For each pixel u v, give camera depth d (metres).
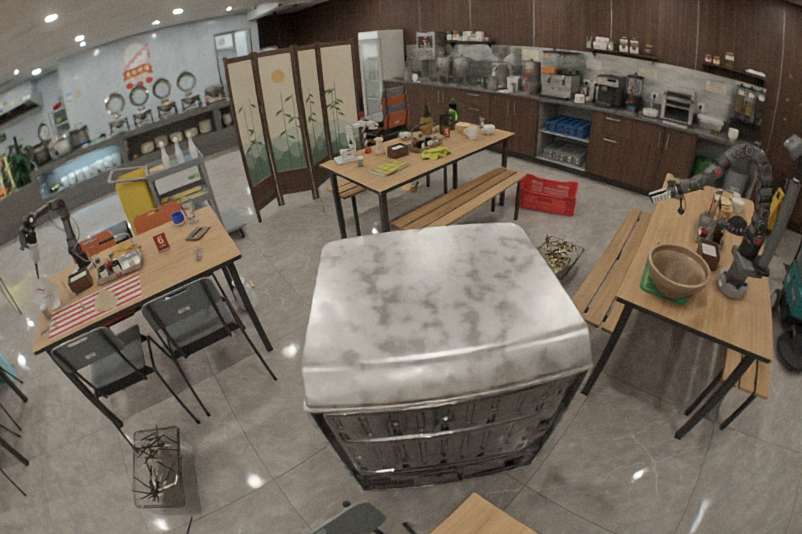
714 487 0.696
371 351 0.740
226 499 0.924
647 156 3.111
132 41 4.928
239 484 1.014
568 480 1.022
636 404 1.293
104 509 0.586
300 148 3.373
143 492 0.679
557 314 0.803
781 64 1.939
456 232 1.191
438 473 0.988
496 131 3.076
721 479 0.713
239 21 6.558
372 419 0.725
